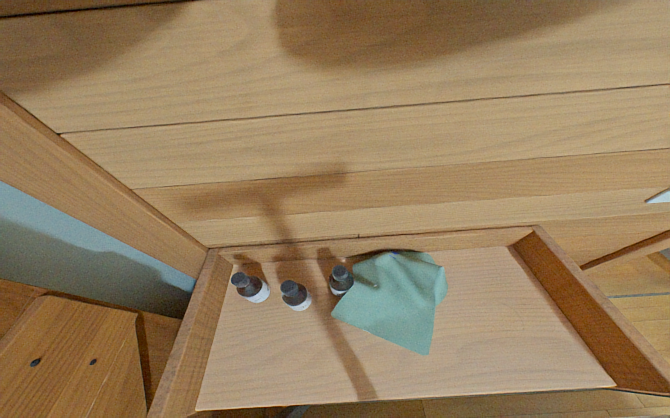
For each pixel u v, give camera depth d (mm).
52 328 219
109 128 205
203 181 270
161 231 338
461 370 319
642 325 1043
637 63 181
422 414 882
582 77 188
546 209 367
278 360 341
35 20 140
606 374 306
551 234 451
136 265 384
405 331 356
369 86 185
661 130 240
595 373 307
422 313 372
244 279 333
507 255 438
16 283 208
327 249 420
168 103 188
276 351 349
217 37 152
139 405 299
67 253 288
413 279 389
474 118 216
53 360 217
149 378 333
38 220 264
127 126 204
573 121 225
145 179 262
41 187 246
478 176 288
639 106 214
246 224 358
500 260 431
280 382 322
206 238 390
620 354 291
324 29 152
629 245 526
